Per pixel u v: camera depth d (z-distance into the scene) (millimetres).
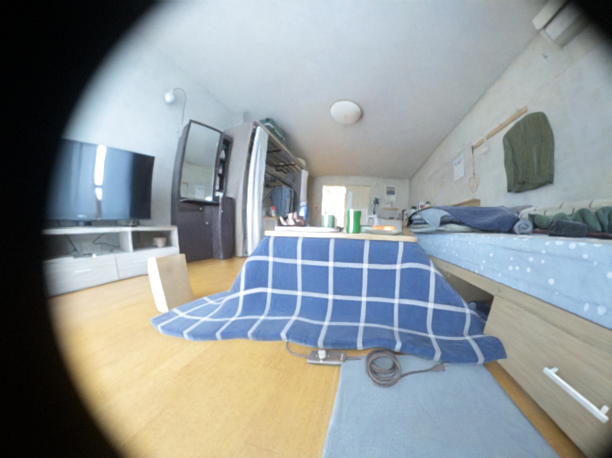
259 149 1475
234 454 85
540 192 712
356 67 1003
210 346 287
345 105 1512
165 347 208
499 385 219
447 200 2218
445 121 1692
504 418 142
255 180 1528
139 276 496
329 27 575
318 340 397
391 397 241
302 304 552
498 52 536
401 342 394
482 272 439
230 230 1385
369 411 209
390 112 1698
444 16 411
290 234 572
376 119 1879
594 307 104
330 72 1054
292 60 846
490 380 240
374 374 295
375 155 3090
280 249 568
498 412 158
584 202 274
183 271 438
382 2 384
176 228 818
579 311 129
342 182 4506
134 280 431
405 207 4600
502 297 333
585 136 313
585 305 120
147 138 500
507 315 295
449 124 1736
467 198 1688
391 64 946
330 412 206
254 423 147
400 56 844
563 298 166
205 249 1212
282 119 1757
